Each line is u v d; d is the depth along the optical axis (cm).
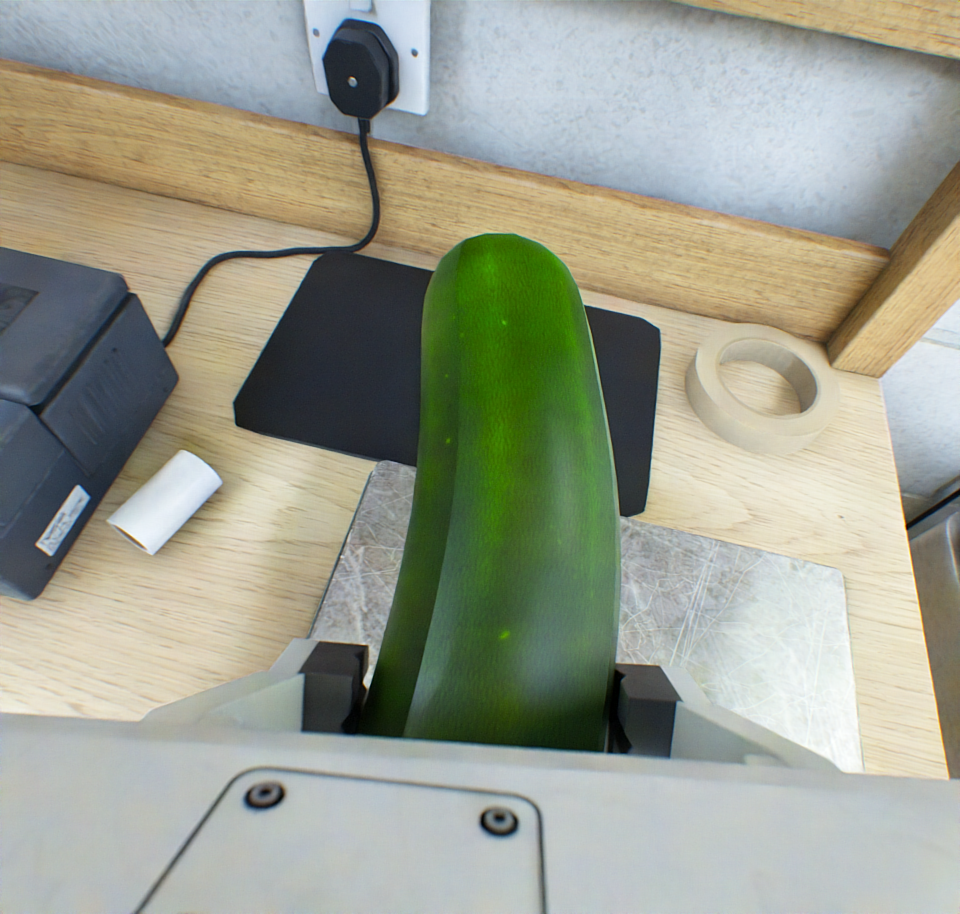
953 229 39.9
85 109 49.9
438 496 11.5
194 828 5.5
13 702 32.9
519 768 6.8
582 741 10.2
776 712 28.0
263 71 48.4
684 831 6.0
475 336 12.3
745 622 30.2
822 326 51.6
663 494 43.5
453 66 45.0
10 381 31.2
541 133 47.7
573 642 10.4
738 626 30.1
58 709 32.9
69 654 34.4
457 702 9.8
